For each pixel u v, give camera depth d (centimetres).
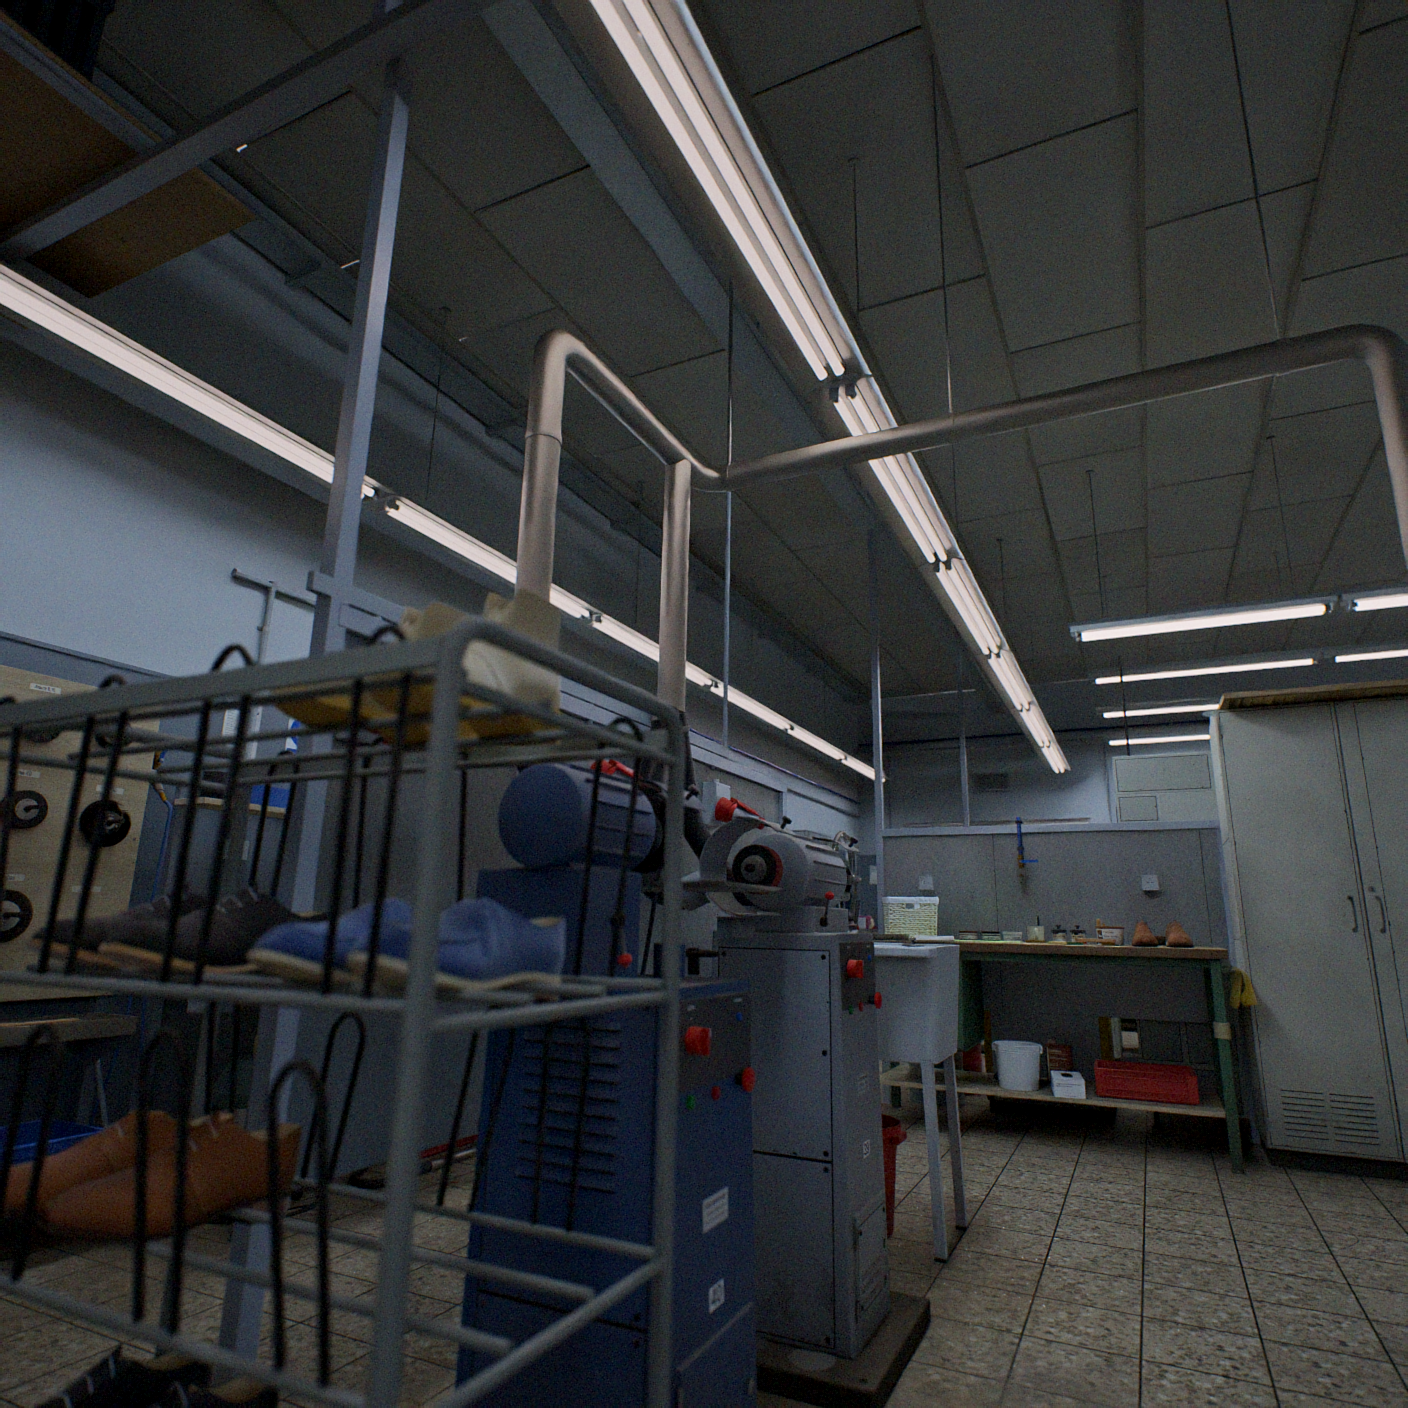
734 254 226.1
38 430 284.6
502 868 142.6
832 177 332.1
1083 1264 249.1
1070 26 274.8
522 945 94.3
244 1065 287.2
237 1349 126.0
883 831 501.3
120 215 232.5
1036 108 302.5
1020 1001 452.7
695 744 274.9
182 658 321.3
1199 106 300.7
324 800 147.8
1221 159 321.1
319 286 383.0
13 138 209.9
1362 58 282.9
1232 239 358.0
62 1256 240.9
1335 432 494.6
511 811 141.7
